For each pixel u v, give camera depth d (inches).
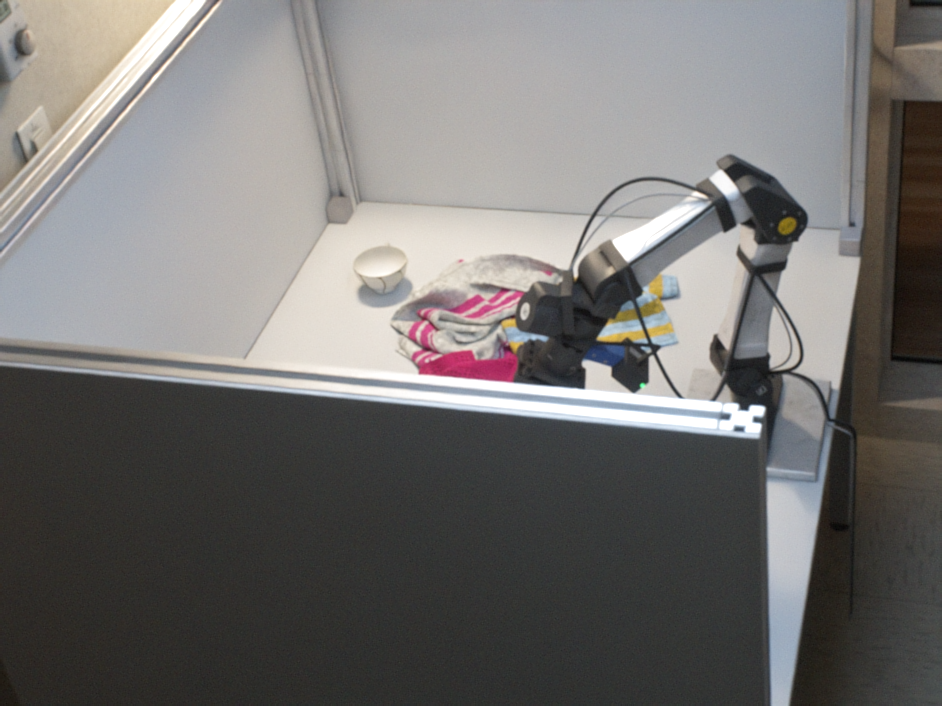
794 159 107.23
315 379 64.42
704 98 106.19
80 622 77.55
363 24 109.94
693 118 107.38
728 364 89.33
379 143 115.95
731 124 106.87
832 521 124.36
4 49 82.34
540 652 69.43
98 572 74.62
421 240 114.66
